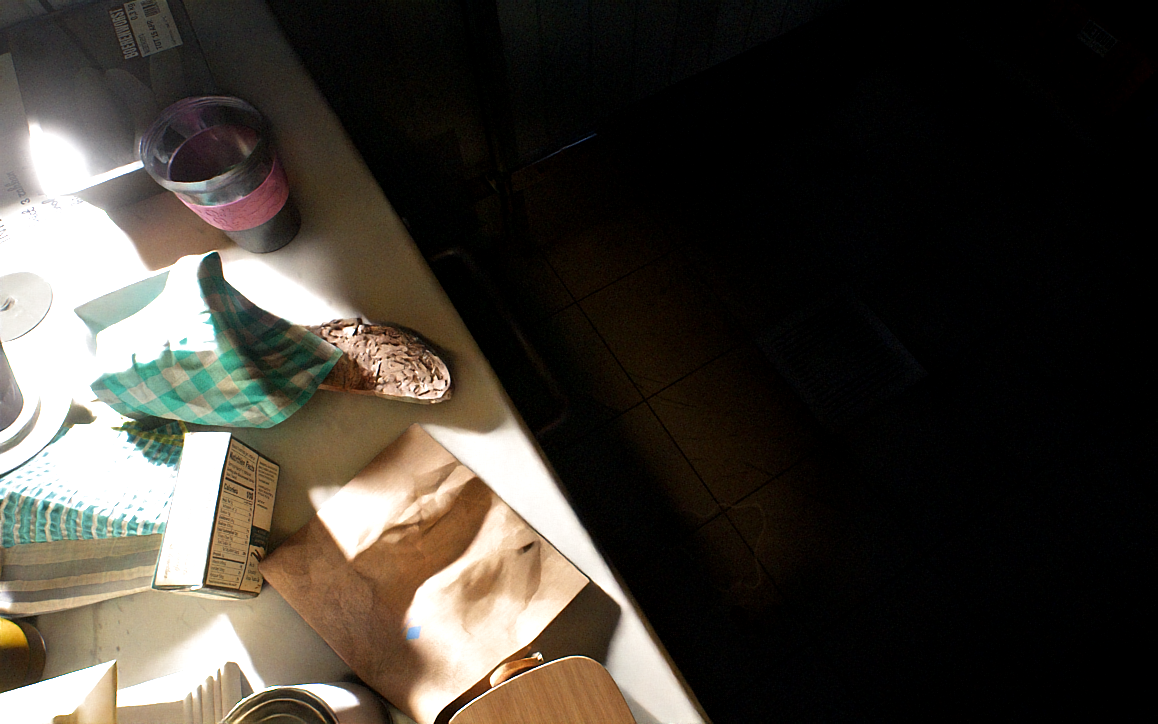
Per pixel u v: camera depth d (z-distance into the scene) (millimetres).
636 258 1672
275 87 736
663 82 1407
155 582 435
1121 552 1391
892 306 1628
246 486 498
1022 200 1769
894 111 1893
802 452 1471
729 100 1596
